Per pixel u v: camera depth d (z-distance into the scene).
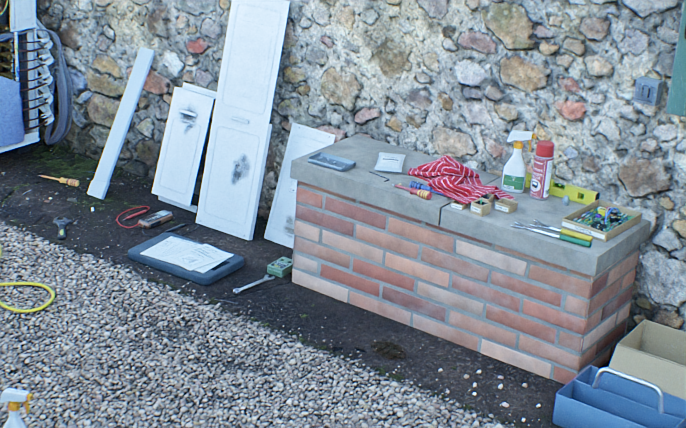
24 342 4.613
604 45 4.606
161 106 5.929
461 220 4.613
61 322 4.795
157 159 6.043
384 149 5.154
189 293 5.053
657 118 4.565
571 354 4.524
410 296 4.862
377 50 5.164
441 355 4.714
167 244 5.353
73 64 6.183
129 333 4.731
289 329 4.828
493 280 4.630
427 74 5.068
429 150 5.151
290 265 5.249
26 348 4.589
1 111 5.925
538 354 4.603
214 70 5.688
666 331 4.652
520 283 4.569
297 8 5.333
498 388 4.528
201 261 5.213
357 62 5.235
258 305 4.986
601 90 4.656
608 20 4.573
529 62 4.790
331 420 4.279
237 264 5.243
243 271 5.248
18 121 6.019
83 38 6.099
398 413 4.337
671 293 4.703
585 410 4.245
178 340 4.723
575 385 4.389
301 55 5.391
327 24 5.260
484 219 4.567
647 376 4.423
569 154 4.797
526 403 4.444
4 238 5.399
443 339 4.824
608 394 4.324
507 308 4.630
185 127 5.725
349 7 5.175
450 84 5.011
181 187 5.736
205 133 5.667
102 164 5.853
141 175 6.114
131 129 6.092
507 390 4.519
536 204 4.724
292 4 5.338
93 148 6.263
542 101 4.812
